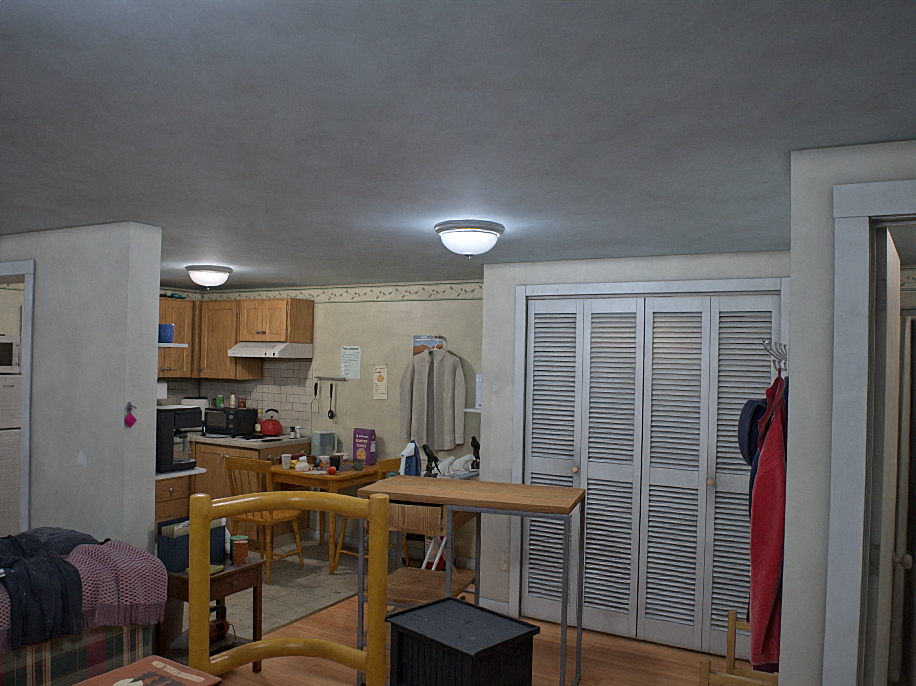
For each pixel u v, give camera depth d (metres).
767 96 1.611
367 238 3.764
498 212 3.020
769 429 2.216
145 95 1.690
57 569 2.748
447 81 1.586
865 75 1.463
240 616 4.429
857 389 1.915
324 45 1.407
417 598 3.459
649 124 1.839
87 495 3.460
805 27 1.264
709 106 1.692
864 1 1.158
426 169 2.348
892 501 2.435
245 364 6.523
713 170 2.262
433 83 1.599
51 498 3.581
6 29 1.324
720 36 1.319
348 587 5.067
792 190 2.021
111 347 3.400
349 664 2.972
